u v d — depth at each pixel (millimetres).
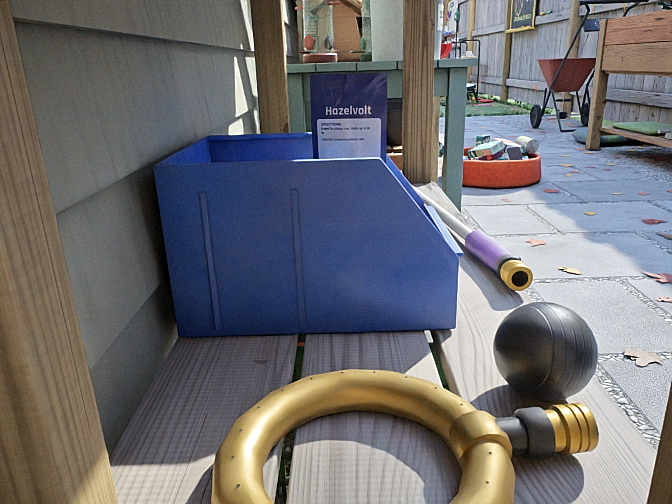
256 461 333
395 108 2314
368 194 485
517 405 418
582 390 434
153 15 529
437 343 526
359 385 403
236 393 446
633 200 2277
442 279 513
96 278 398
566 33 5512
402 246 502
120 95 455
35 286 187
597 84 3357
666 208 2151
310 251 503
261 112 1129
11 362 182
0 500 202
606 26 3243
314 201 487
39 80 336
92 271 393
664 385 1008
